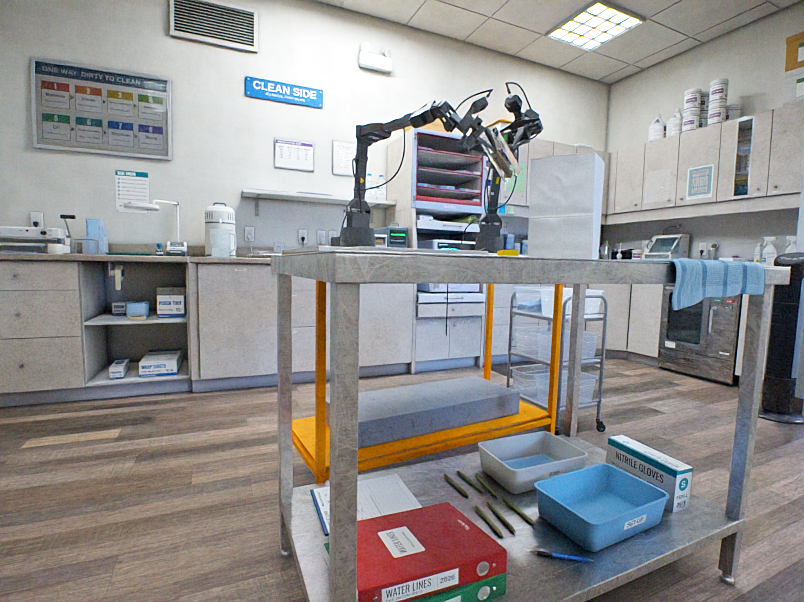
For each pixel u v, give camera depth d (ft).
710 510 3.741
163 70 9.667
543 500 3.569
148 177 9.749
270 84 10.623
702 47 12.406
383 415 4.988
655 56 13.272
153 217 9.873
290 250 4.999
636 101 14.500
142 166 9.682
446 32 12.304
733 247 11.806
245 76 10.406
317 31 11.016
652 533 3.408
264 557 3.952
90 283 8.468
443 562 2.612
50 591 3.422
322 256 1.960
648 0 10.472
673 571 3.836
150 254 9.258
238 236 10.696
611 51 13.079
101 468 5.544
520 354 7.593
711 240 12.353
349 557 2.040
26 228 8.073
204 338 8.713
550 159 4.243
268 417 7.597
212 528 4.365
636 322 12.541
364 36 11.546
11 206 8.746
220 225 9.637
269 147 10.802
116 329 9.735
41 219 8.964
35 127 8.742
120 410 7.728
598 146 15.542
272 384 9.604
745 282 3.028
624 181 13.838
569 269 2.319
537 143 12.979
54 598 3.351
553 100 14.471
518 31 12.139
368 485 4.073
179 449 6.196
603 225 15.913
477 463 4.625
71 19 8.854
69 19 8.839
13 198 8.747
